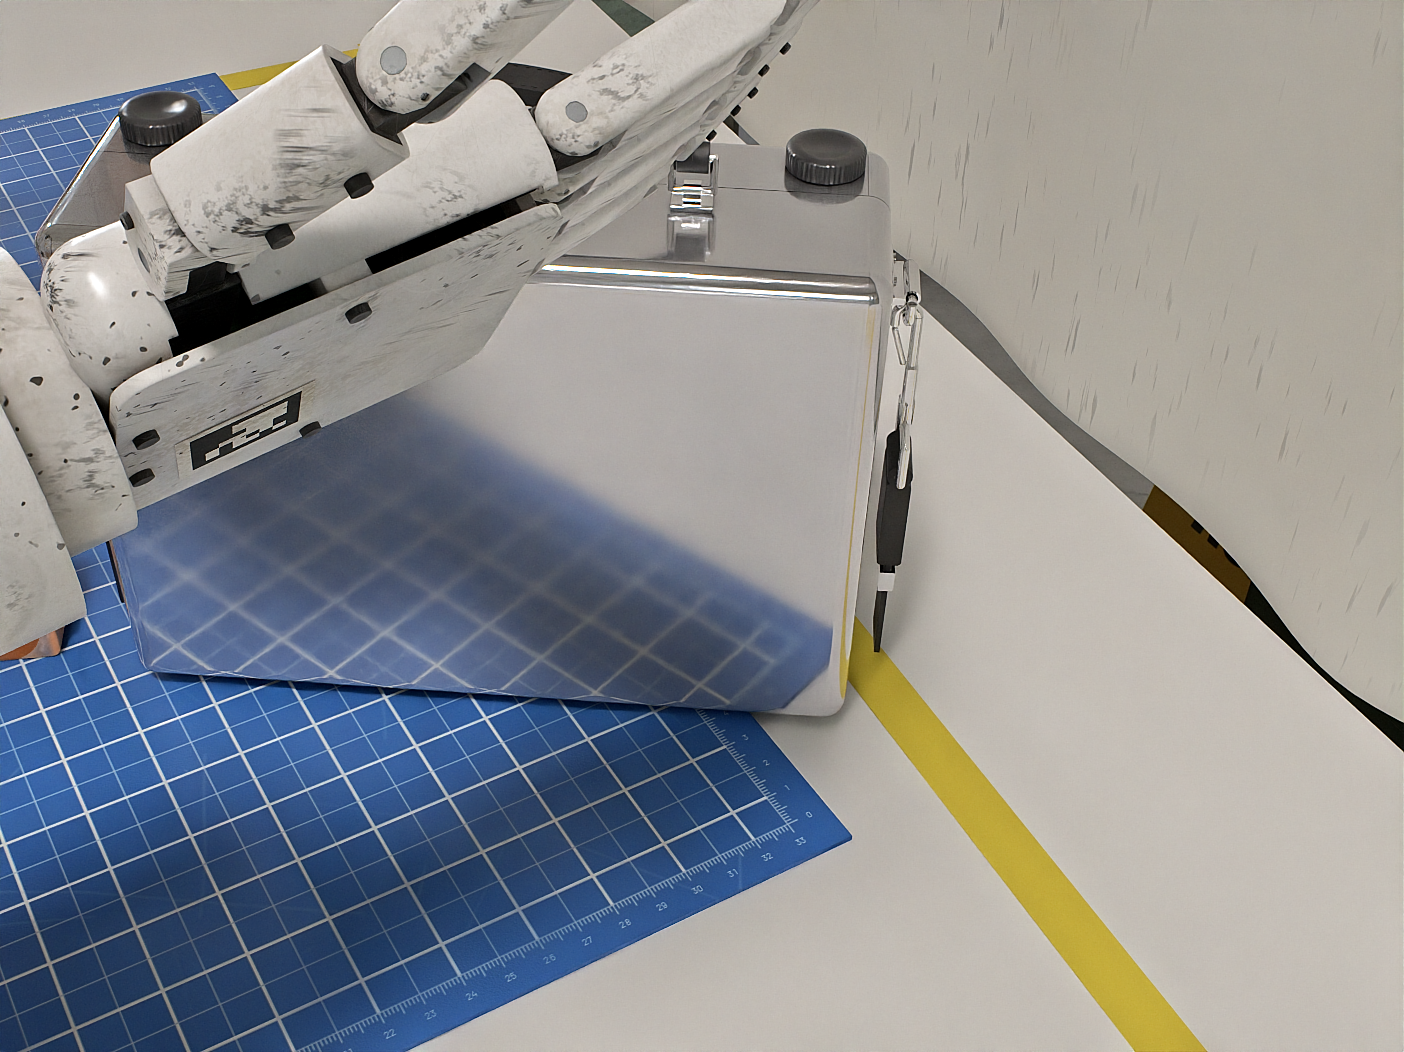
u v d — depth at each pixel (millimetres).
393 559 553
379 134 246
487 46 241
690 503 530
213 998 507
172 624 579
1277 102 579
